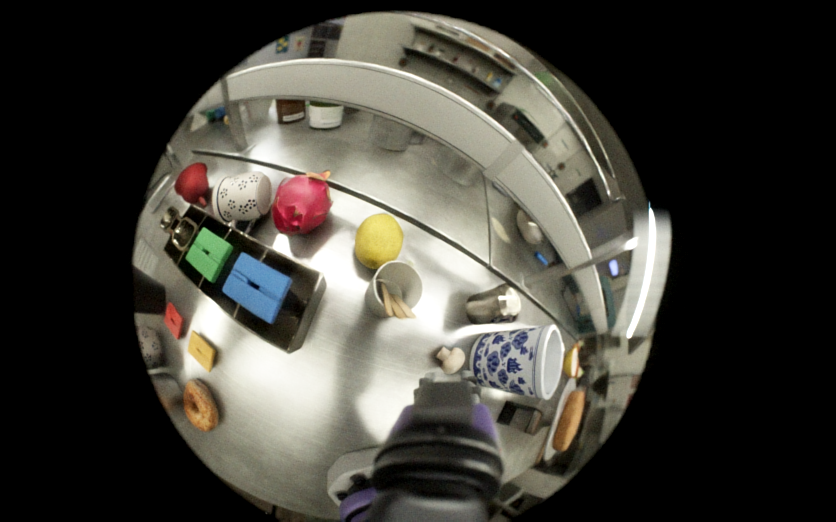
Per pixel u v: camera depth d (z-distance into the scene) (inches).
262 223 8.60
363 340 8.94
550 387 5.75
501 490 25.02
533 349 6.25
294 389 6.70
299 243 9.24
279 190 6.49
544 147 51.46
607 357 47.75
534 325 15.29
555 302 19.93
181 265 3.99
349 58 35.47
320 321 8.44
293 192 6.54
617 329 12.22
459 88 46.35
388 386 8.52
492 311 9.44
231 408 4.47
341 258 9.93
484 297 10.38
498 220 18.38
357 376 8.17
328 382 7.52
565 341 19.08
